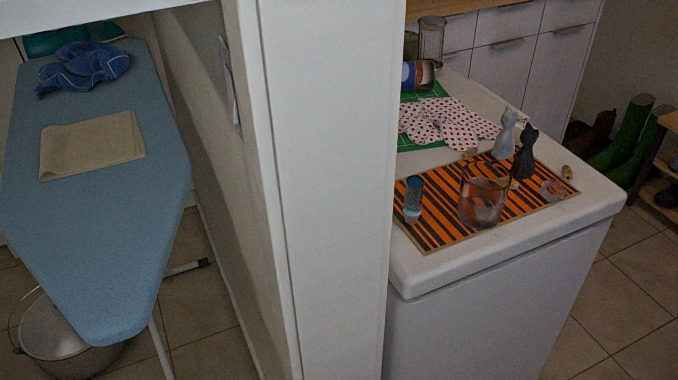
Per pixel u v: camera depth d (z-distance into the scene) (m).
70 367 1.485
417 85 1.242
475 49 1.816
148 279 0.767
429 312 0.877
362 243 0.593
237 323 1.744
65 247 0.823
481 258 0.845
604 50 2.455
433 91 1.272
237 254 1.153
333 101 0.454
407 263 0.823
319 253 0.570
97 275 0.774
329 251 0.576
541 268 0.969
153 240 0.833
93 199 0.920
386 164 0.539
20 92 1.267
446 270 0.821
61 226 0.863
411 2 1.663
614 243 2.008
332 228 0.555
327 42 0.416
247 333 1.613
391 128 0.511
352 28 0.418
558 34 1.924
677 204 2.051
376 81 0.462
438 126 1.122
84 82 1.292
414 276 0.803
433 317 0.894
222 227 1.344
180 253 2.012
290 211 0.512
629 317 1.724
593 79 2.570
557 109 2.236
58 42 1.449
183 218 2.176
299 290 0.595
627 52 2.337
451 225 0.886
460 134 1.099
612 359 1.598
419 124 1.143
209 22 0.603
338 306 0.649
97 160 1.008
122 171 0.986
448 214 0.909
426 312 0.872
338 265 0.598
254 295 1.058
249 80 0.412
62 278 0.770
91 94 1.245
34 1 0.365
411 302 0.840
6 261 1.987
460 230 0.876
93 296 0.741
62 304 0.731
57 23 0.381
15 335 1.708
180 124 1.843
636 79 2.335
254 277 0.952
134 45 1.482
